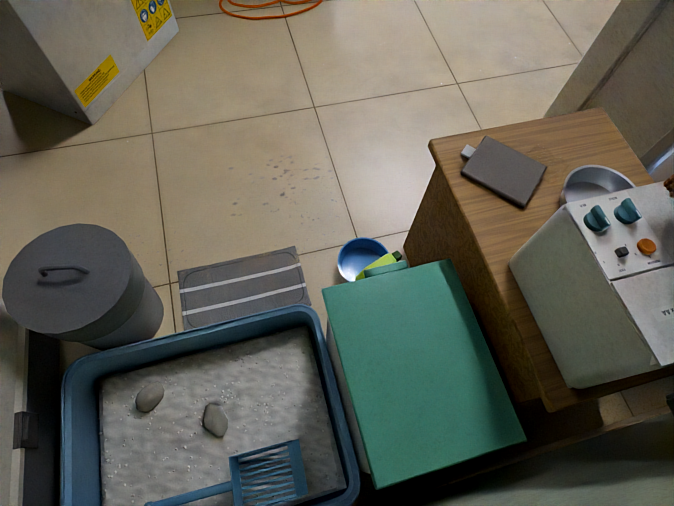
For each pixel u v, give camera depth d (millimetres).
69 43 1061
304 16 1488
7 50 1067
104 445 843
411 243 1047
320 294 1049
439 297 727
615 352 479
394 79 1384
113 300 752
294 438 867
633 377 601
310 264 1083
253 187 1172
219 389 901
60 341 963
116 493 811
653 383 1005
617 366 482
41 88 1162
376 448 620
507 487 623
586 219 498
